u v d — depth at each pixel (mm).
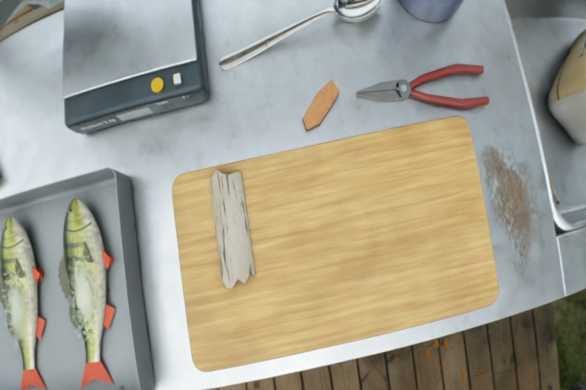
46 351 415
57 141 445
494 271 403
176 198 415
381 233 409
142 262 428
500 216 428
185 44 406
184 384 414
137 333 389
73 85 404
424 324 418
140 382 374
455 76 447
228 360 397
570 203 574
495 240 426
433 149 418
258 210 413
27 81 455
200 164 439
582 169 580
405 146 418
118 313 420
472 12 456
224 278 401
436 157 417
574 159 582
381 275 404
